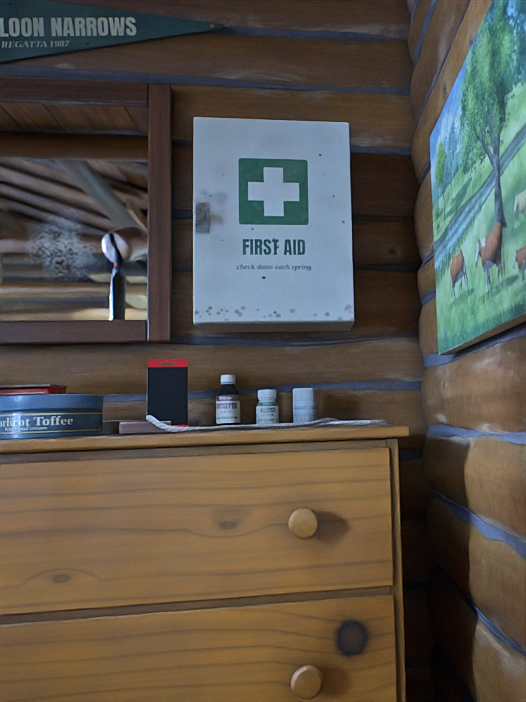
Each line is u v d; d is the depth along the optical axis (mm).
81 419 989
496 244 798
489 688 942
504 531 895
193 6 1460
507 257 756
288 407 1396
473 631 1053
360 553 938
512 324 786
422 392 1425
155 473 908
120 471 901
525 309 699
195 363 1377
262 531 921
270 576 916
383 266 1471
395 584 947
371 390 1437
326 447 954
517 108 713
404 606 1390
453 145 1007
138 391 1361
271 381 1400
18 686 854
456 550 1129
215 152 1288
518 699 824
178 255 1397
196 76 1451
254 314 1266
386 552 944
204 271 1260
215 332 1399
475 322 899
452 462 1156
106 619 878
